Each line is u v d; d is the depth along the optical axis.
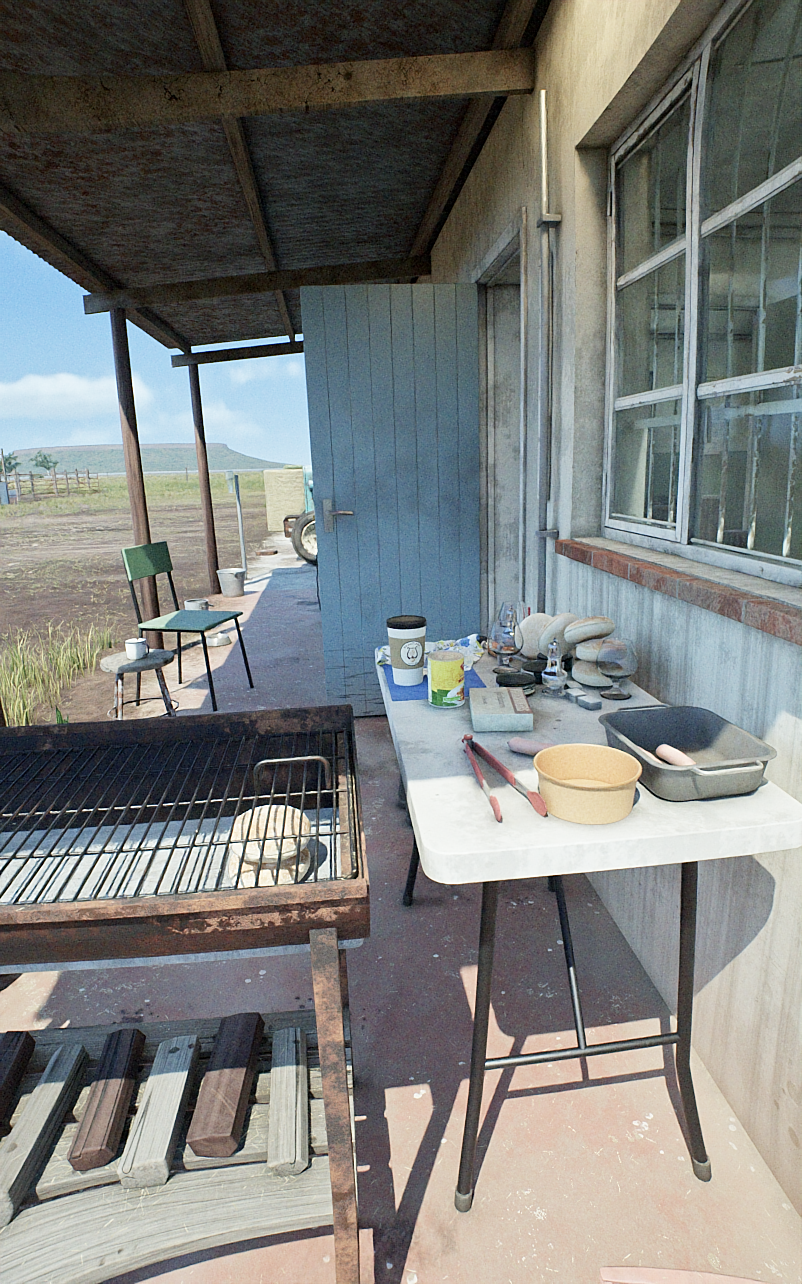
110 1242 0.973
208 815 1.199
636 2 1.499
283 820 0.938
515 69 2.155
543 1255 1.112
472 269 3.258
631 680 1.738
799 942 1.113
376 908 2.035
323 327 3.146
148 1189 1.027
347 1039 1.305
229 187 3.177
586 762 1.091
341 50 2.196
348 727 1.297
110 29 2.016
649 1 1.445
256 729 1.282
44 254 3.695
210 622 3.751
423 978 1.750
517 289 3.214
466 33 2.195
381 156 3.031
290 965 1.812
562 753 1.089
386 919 1.984
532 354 2.409
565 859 0.934
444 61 2.130
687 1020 1.178
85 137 2.540
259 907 0.746
